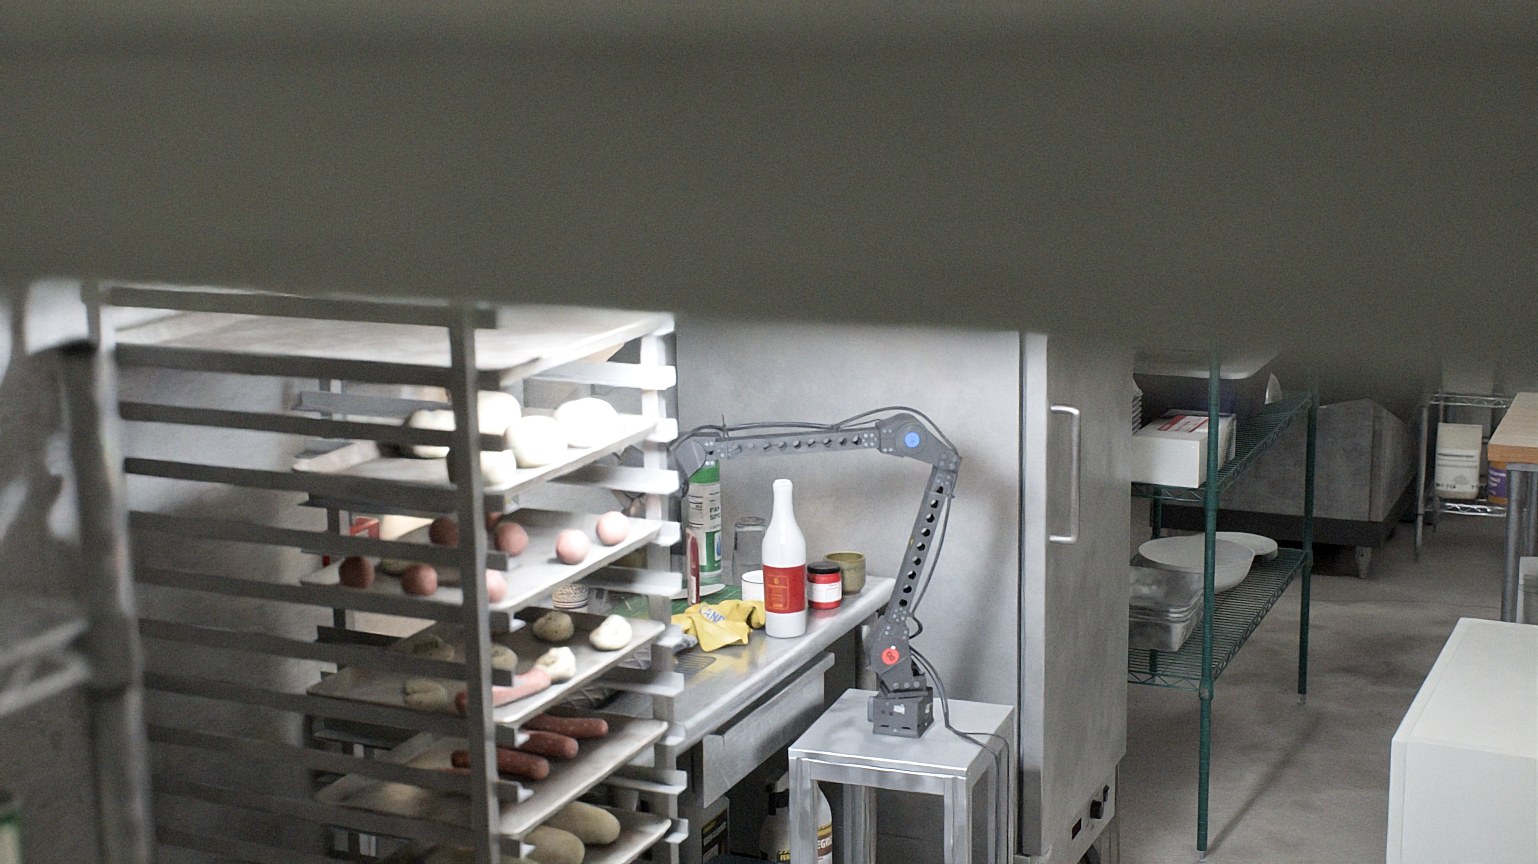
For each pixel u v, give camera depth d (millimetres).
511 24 364
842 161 342
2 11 419
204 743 2966
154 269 412
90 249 411
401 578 2830
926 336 348
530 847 2802
